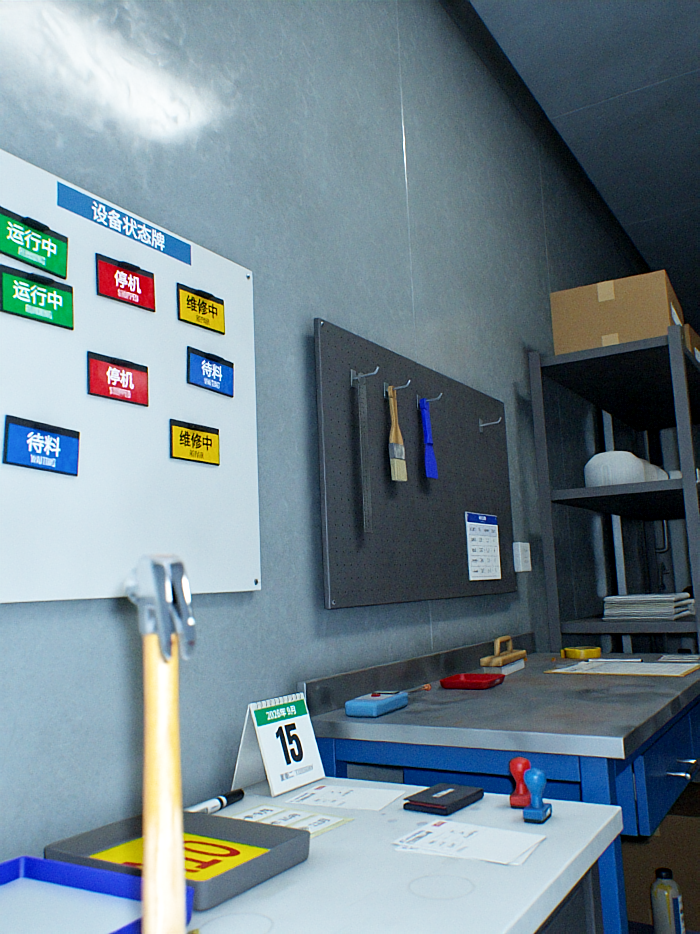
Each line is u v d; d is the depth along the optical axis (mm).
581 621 2493
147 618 486
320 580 1548
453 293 2272
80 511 1059
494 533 2236
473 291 2407
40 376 1028
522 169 2966
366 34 1977
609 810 1055
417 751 1298
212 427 1302
